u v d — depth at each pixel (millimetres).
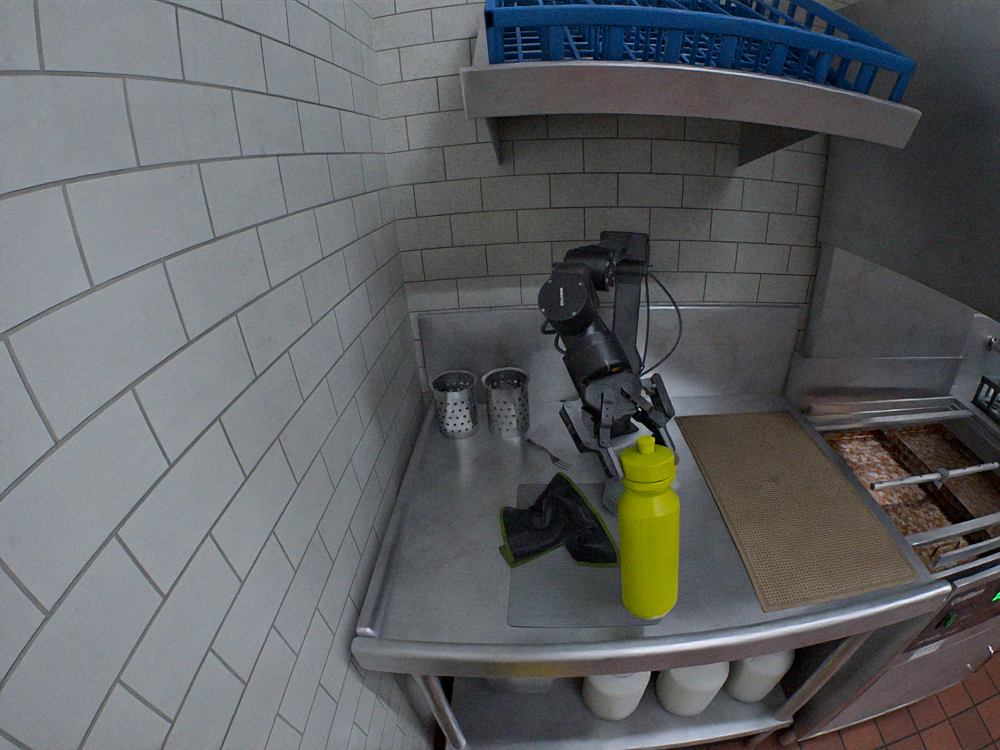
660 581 478
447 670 538
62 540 185
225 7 297
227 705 307
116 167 223
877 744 847
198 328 331
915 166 523
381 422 819
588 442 476
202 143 312
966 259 455
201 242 328
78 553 195
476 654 524
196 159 308
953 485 790
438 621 598
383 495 806
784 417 975
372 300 784
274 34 391
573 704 981
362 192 721
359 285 719
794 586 575
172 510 289
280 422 467
